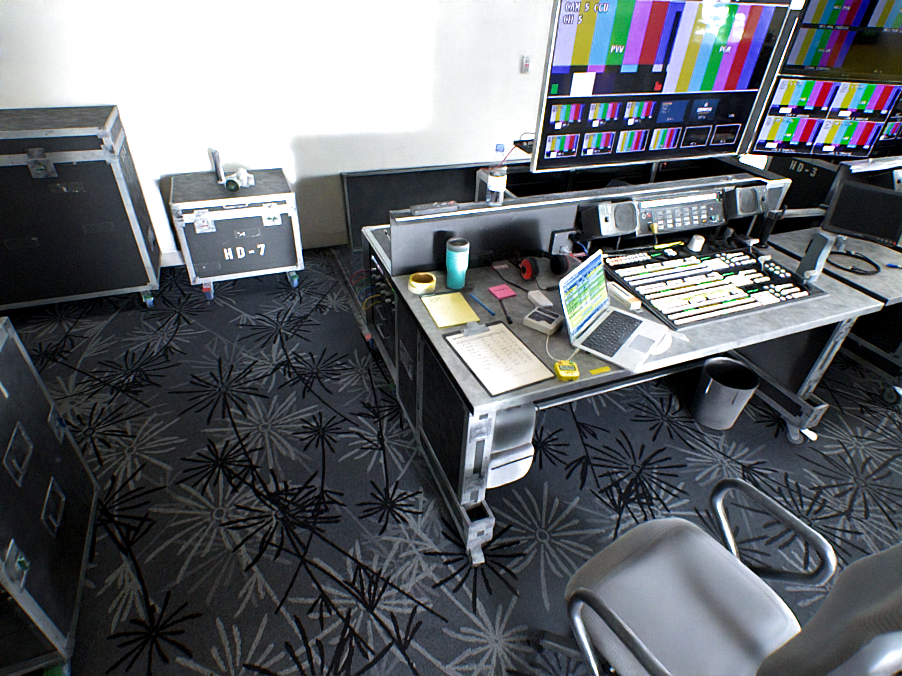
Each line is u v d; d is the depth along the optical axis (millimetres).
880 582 872
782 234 2476
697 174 3056
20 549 1253
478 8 3327
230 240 2979
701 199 2225
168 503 1963
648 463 2237
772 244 2390
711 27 2240
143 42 2781
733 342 1702
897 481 2219
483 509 1733
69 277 2767
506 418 1845
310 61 3131
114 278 2857
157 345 2758
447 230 1932
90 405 2369
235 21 2883
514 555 1853
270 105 3180
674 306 1821
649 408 2528
